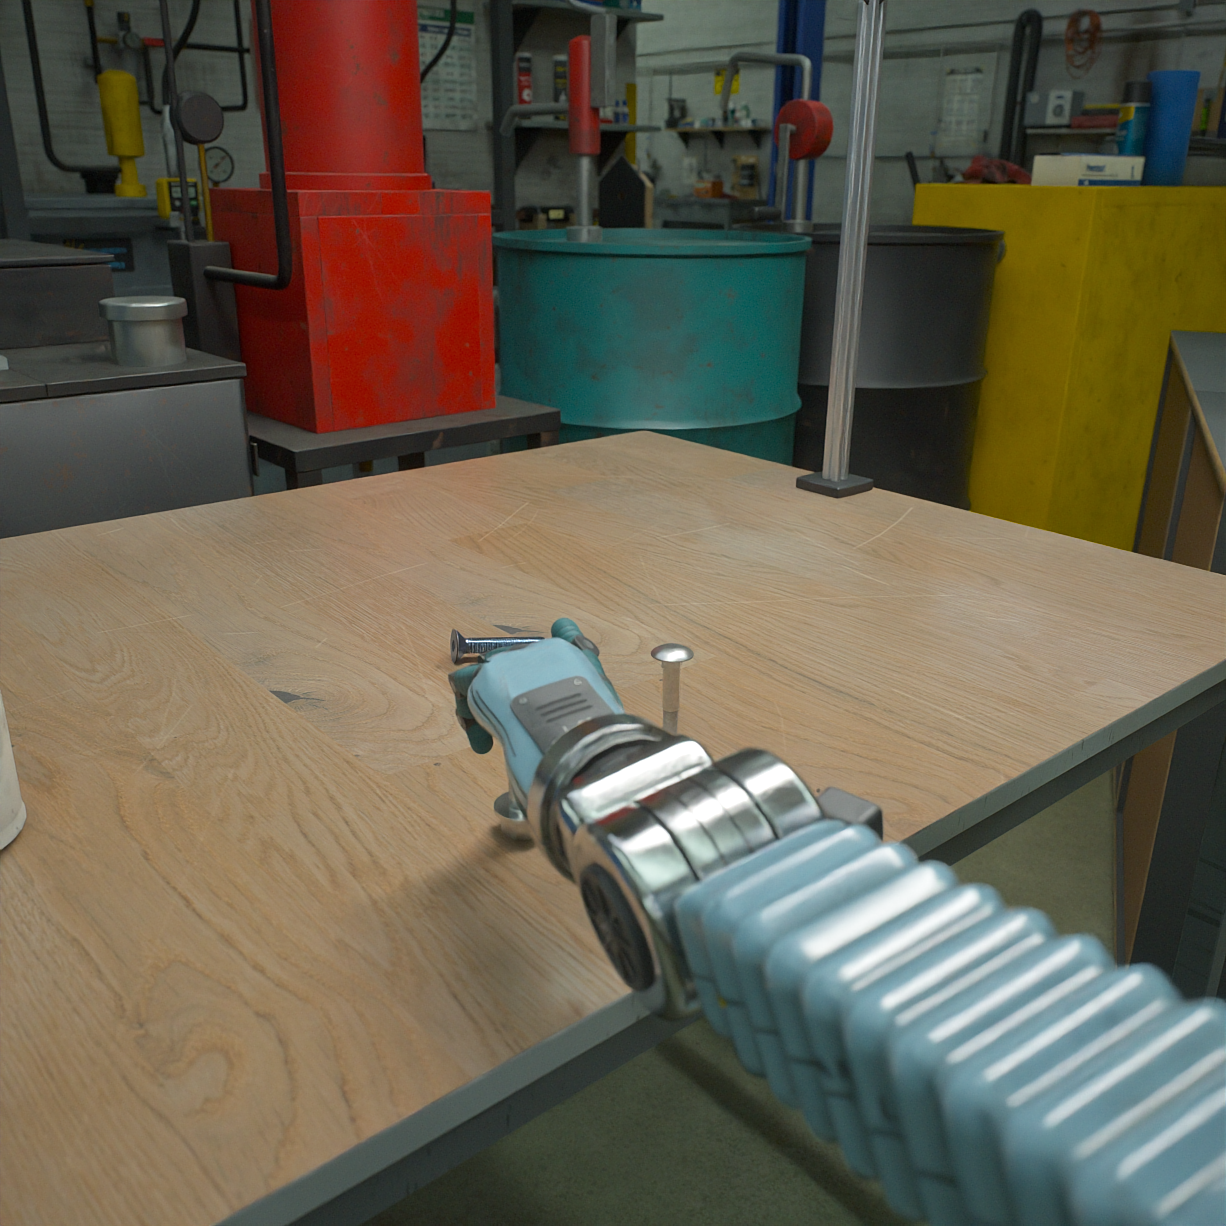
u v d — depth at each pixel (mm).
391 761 665
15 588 930
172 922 521
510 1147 1438
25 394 1190
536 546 1050
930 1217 236
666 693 668
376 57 1511
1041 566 1013
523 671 483
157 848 577
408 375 1637
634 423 1943
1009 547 1064
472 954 502
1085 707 744
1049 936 254
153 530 1083
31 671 778
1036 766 672
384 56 1518
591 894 362
